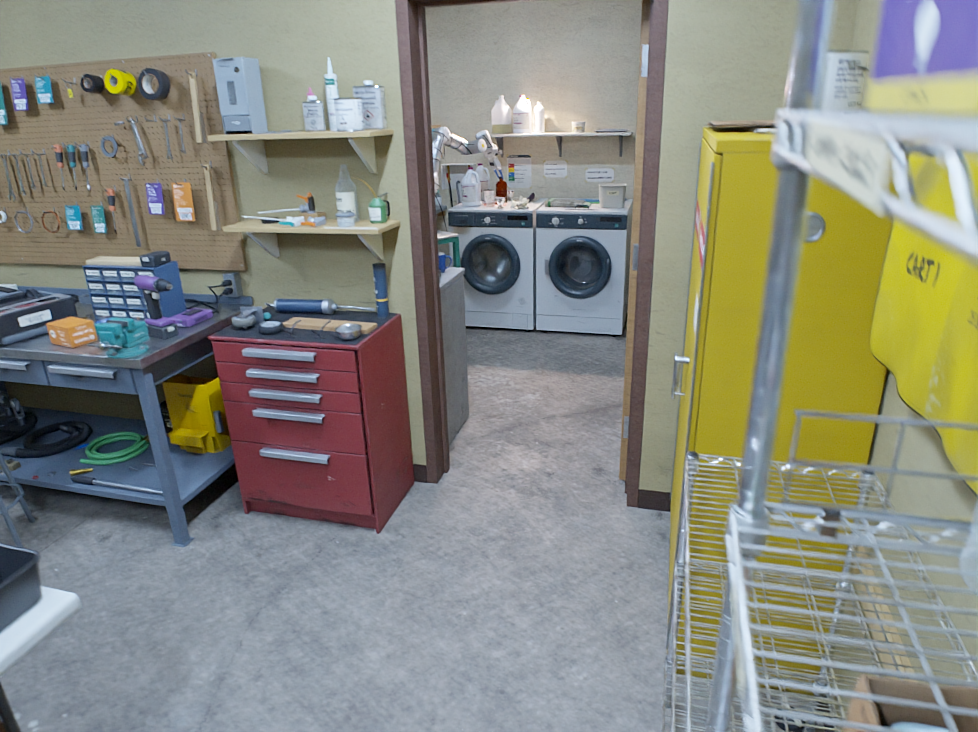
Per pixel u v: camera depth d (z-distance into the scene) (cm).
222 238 305.7
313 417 269.9
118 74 278.9
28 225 332.4
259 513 307.2
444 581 260.0
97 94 295.3
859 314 160.1
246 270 311.6
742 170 155.3
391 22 254.4
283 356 262.7
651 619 237.6
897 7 35.2
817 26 46.5
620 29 517.6
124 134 299.1
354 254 294.3
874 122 25.6
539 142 564.8
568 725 197.3
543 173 573.4
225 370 277.0
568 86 542.7
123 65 286.8
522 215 507.1
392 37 256.3
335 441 275.6
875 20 193.8
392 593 254.2
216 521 301.8
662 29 231.8
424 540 285.2
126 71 287.5
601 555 272.5
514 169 578.3
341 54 263.7
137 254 321.4
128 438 334.8
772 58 226.5
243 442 288.8
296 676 217.1
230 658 224.9
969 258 16.5
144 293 270.1
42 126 309.1
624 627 234.3
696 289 199.0
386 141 272.0
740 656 48.1
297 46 267.0
